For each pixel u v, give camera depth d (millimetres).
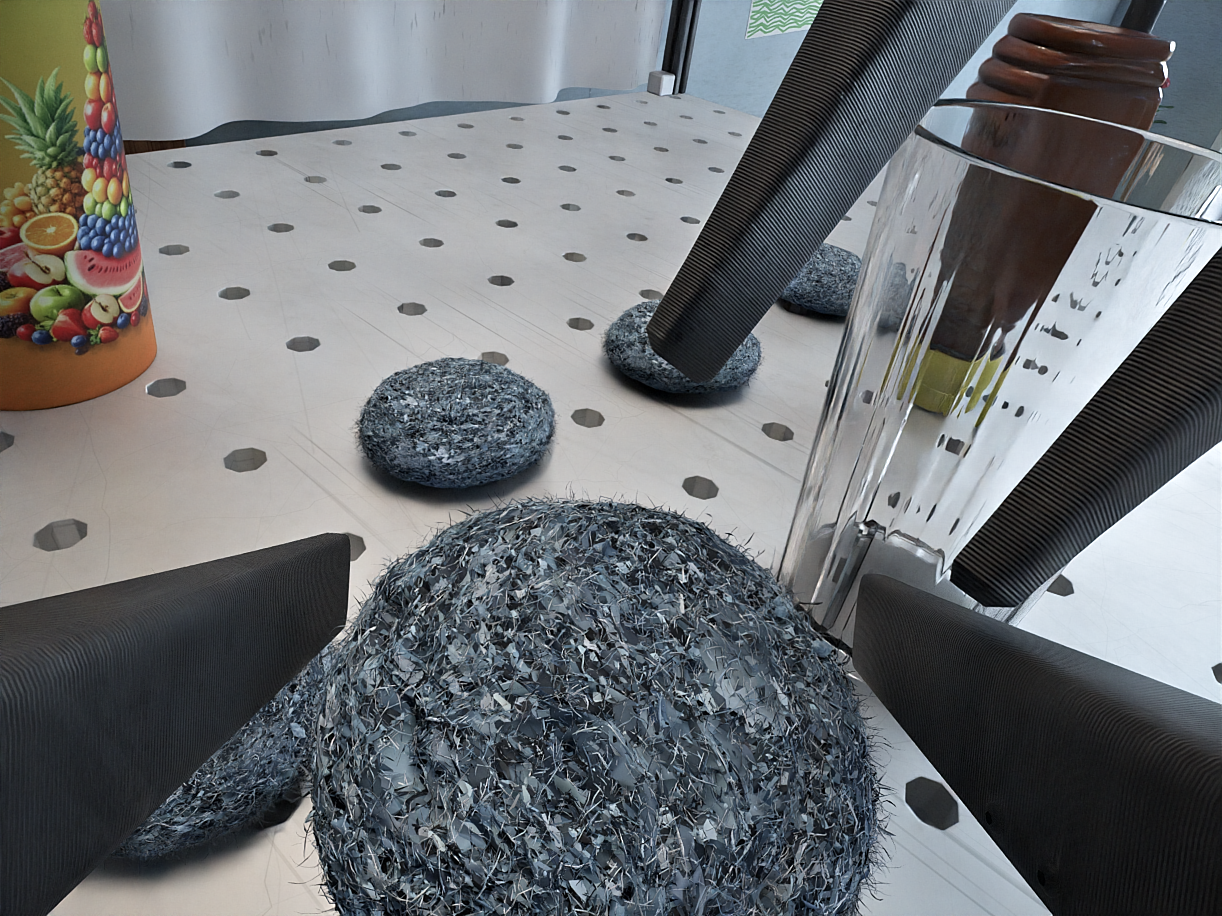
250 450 244
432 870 70
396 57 551
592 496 247
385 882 71
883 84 85
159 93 439
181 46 437
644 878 69
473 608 85
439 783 74
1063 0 2069
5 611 54
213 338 291
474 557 91
